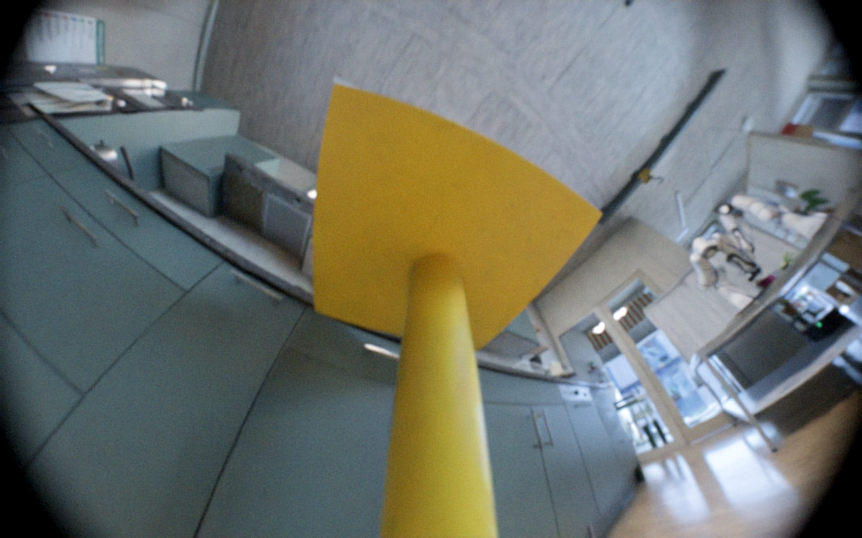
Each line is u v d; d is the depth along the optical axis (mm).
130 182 250
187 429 145
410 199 305
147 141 491
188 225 354
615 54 1196
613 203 2314
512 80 1597
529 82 1588
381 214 320
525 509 312
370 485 256
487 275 397
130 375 120
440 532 65
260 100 1597
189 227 354
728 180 1685
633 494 485
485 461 118
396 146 256
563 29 1166
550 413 703
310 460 241
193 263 330
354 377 433
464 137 248
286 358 363
